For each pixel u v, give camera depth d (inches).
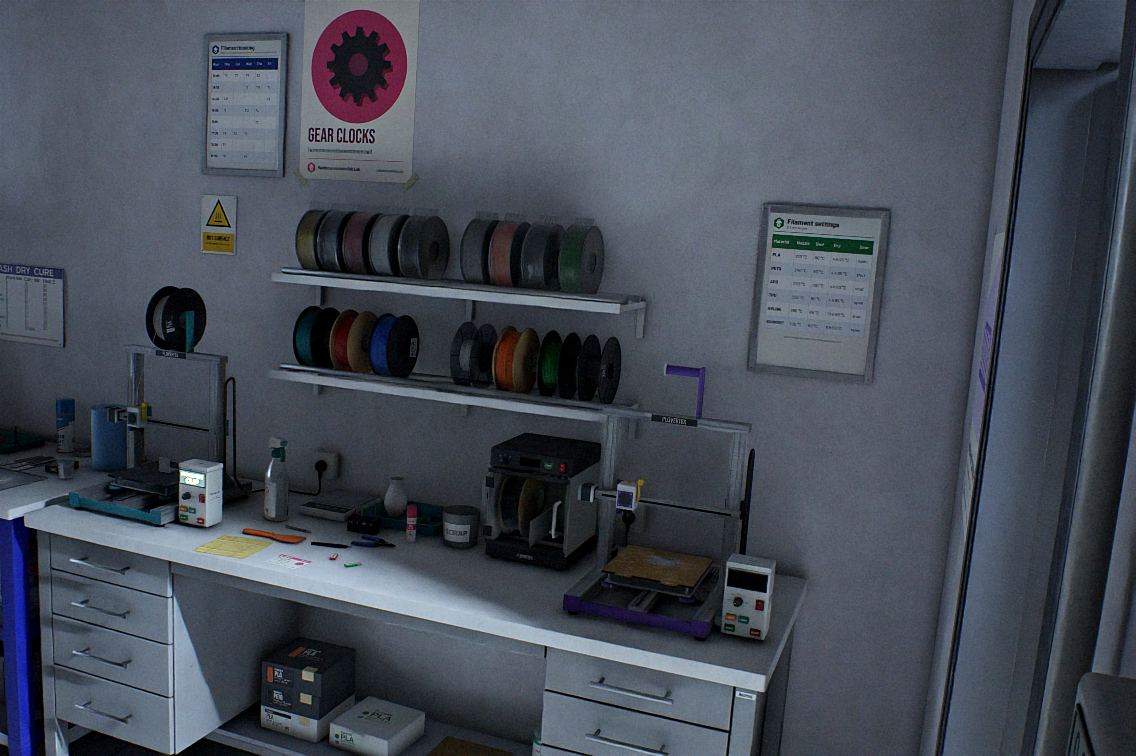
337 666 124.87
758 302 110.10
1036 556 64.99
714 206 110.99
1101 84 60.29
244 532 114.06
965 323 103.17
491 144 119.52
